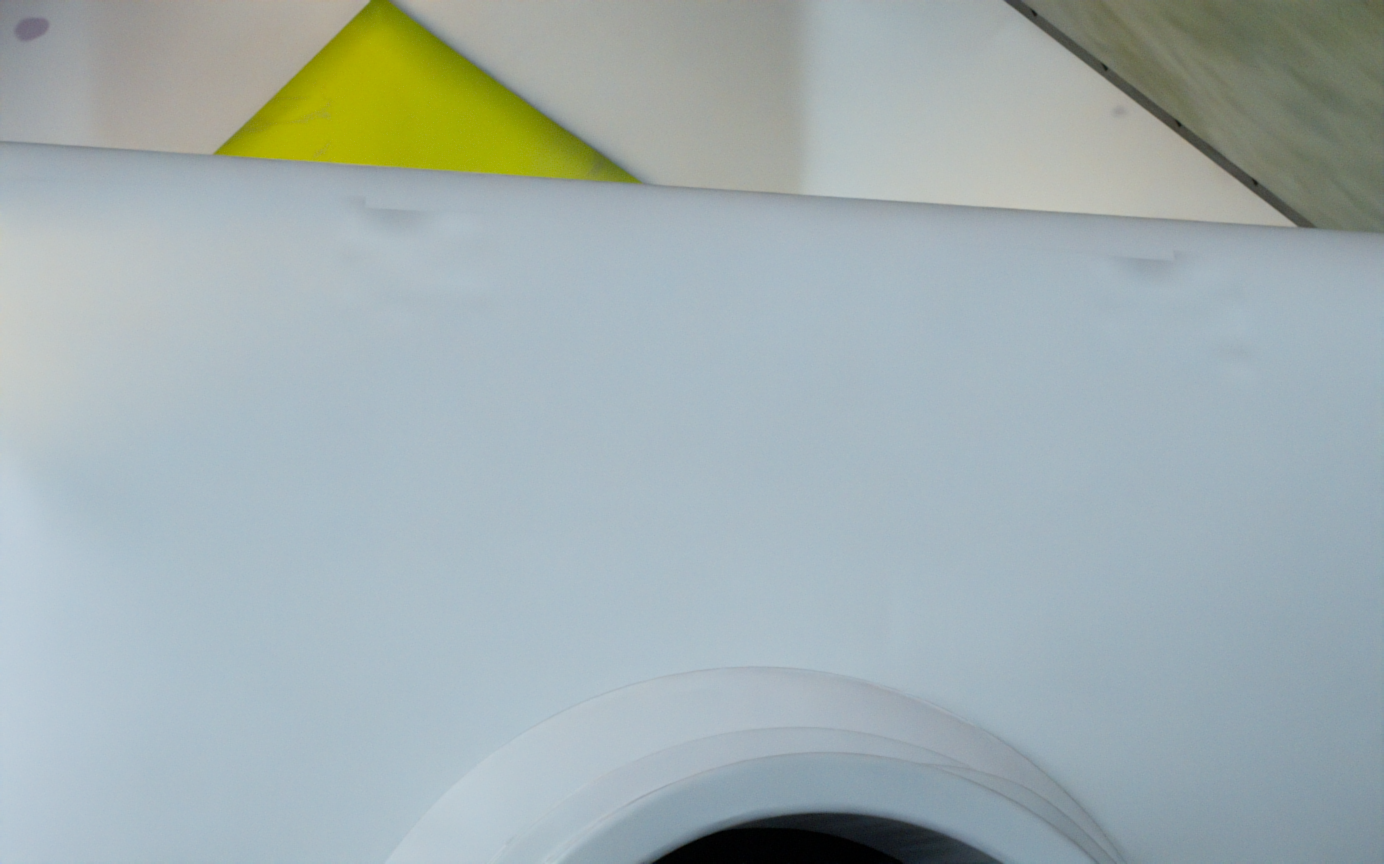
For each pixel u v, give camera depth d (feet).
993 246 0.495
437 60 1.895
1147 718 0.462
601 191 0.498
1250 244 0.501
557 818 0.407
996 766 0.449
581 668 0.455
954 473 0.474
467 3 1.914
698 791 0.386
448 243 0.485
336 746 0.453
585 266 0.486
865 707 0.449
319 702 0.455
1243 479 0.478
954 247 0.494
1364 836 0.468
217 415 0.468
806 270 0.489
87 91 1.989
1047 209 1.708
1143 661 0.465
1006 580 0.466
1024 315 0.488
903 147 1.758
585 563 0.462
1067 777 0.458
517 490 0.466
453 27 1.909
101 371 0.470
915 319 0.486
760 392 0.478
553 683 0.454
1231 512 0.475
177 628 0.459
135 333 0.473
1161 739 0.462
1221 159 1.613
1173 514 0.474
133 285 0.476
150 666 0.459
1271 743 0.466
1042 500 0.473
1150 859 0.458
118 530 0.463
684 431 0.473
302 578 0.460
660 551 0.463
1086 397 0.482
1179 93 1.495
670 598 0.460
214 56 1.965
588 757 0.443
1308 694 0.469
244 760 0.454
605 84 1.850
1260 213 1.662
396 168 0.501
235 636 0.458
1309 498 0.478
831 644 0.459
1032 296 0.490
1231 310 0.491
